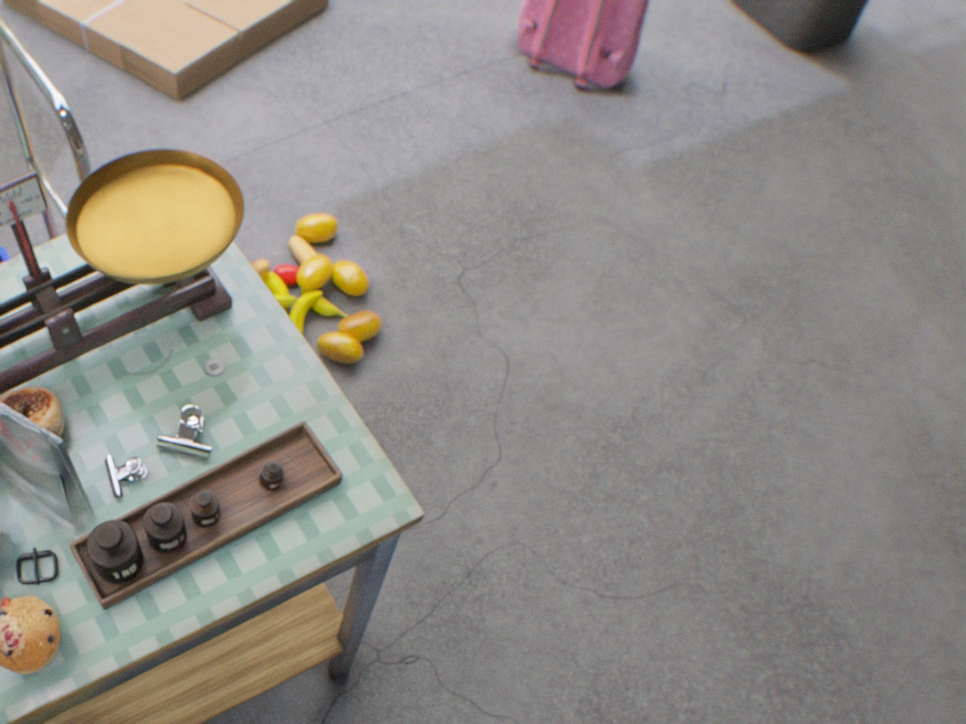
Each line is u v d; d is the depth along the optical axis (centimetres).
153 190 101.1
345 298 200.5
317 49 235.3
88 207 100.8
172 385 106.5
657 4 229.9
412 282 199.9
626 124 211.5
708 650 159.0
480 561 172.9
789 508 166.6
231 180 97.2
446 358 191.1
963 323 175.9
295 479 99.0
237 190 96.5
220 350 107.4
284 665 148.9
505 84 221.7
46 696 94.3
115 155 228.0
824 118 205.6
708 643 159.5
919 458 165.5
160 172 101.6
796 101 209.0
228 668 150.0
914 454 166.1
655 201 200.6
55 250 117.2
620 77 212.9
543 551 171.7
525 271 197.2
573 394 183.6
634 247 196.0
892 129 201.6
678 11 227.9
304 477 98.9
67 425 106.4
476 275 198.4
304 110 225.9
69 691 94.2
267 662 149.5
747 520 167.2
